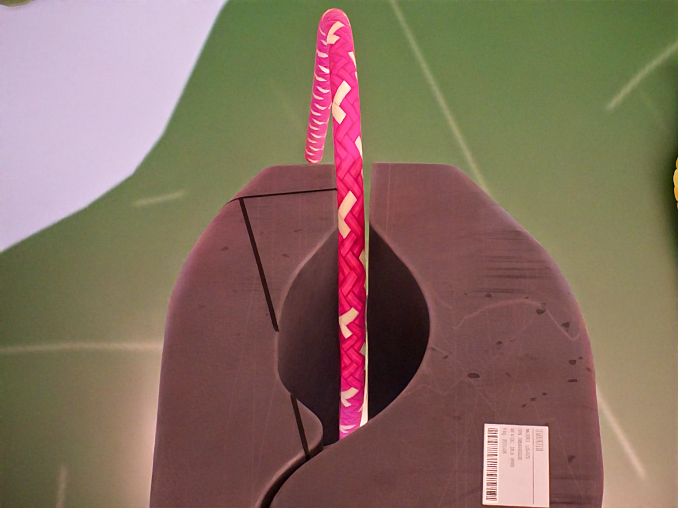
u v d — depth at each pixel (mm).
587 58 703
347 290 342
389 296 312
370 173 692
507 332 284
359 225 341
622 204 696
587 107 700
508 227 311
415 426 268
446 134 696
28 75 691
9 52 691
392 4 702
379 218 314
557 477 260
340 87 346
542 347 281
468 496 257
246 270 298
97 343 678
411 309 302
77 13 695
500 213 316
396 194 322
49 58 692
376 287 317
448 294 292
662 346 689
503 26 703
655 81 703
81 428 673
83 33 694
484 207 318
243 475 260
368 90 697
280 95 695
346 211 340
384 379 326
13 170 685
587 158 698
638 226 695
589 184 696
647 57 705
